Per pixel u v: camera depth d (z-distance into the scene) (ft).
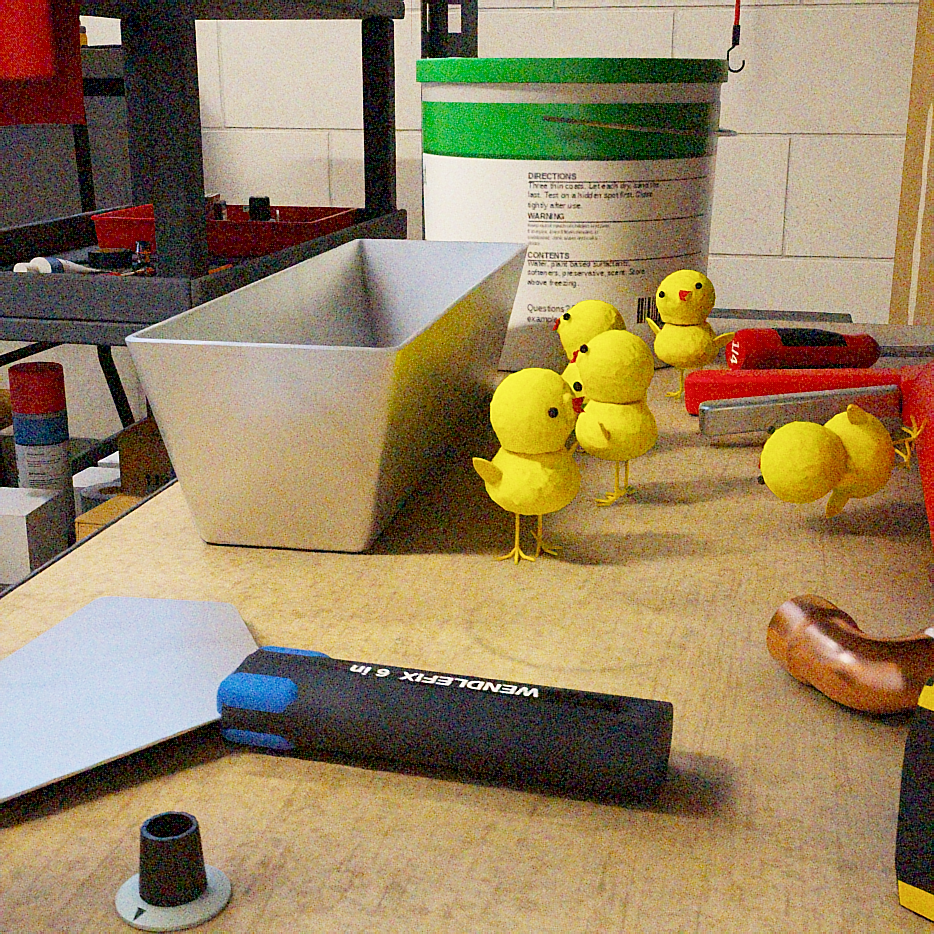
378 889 1.001
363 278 2.611
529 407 1.585
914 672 1.234
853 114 7.307
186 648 1.361
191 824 0.982
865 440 1.767
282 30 7.852
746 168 7.501
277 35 7.867
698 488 1.983
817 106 7.335
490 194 2.679
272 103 7.982
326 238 5.387
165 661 1.332
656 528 1.806
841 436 1.778
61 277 4.316
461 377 2.119
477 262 2.587
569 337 2.115
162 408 1.647
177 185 4.188
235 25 7.904
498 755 1.118
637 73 2.568
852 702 1.254
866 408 2.173
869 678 1.237
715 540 1.760
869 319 7.578
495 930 0.953
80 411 8.814
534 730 1.118
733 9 7.295
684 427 2.332
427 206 2.871
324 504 1.671
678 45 7.404
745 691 1.326
